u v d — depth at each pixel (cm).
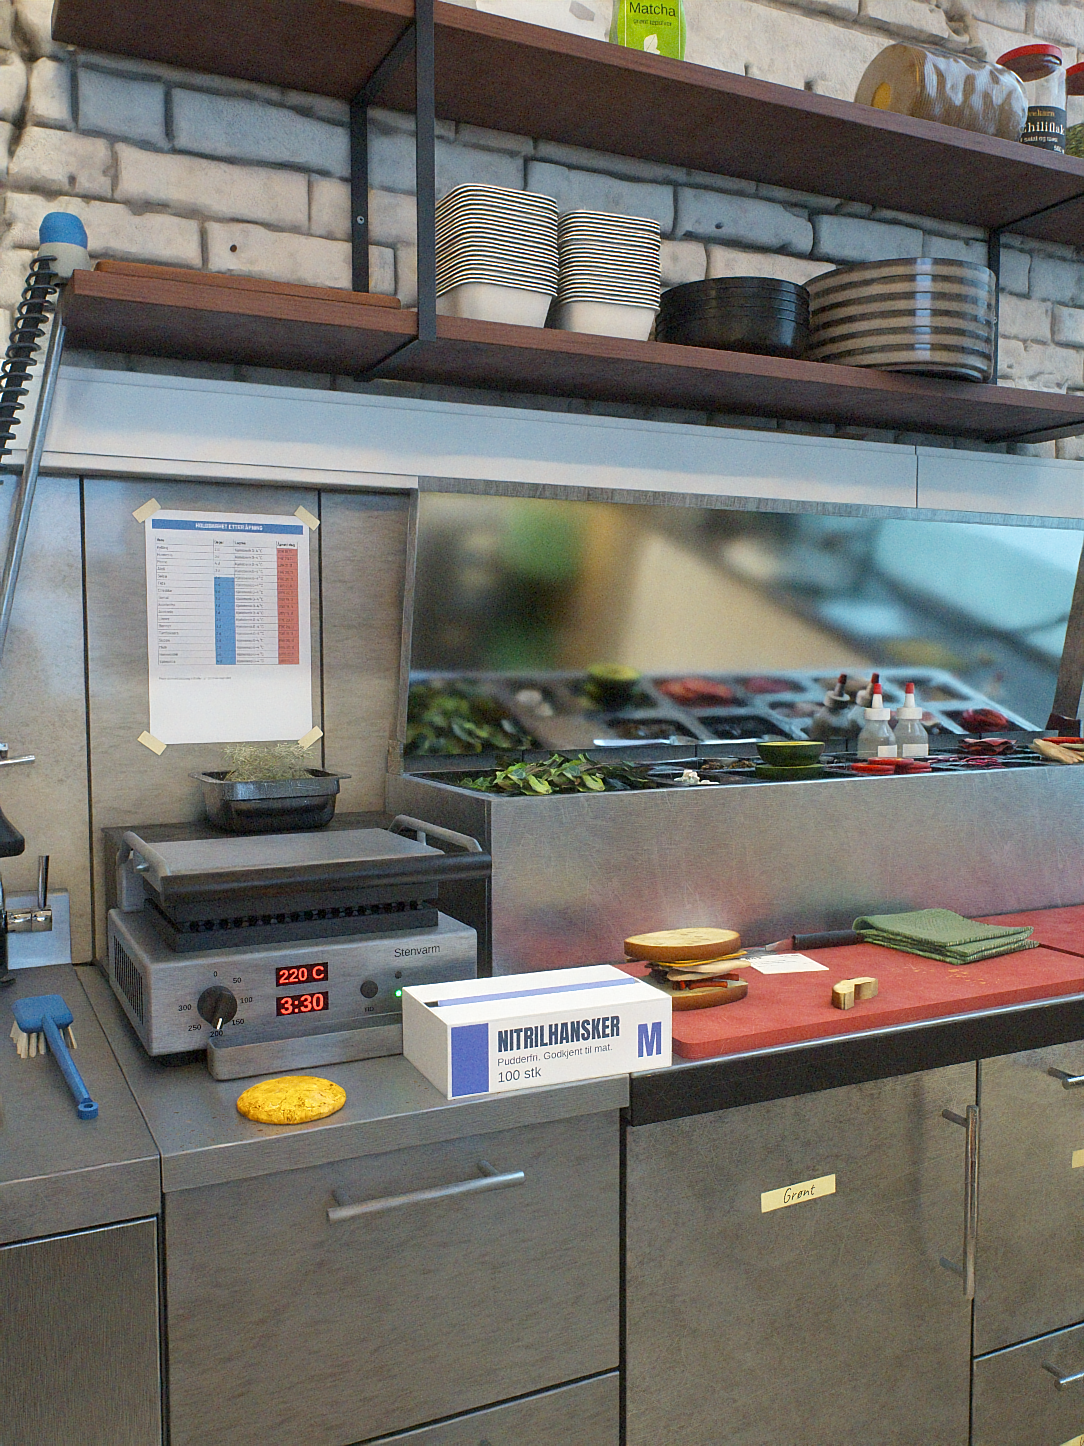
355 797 170.3
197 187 157.5
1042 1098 136.4
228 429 154.8
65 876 154.4
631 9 162.2
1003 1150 134.2
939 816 167.0
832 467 196.2
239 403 155.2
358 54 151.6
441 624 167.5
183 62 153.5
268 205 161.7
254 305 137.1
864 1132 125.4
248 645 162.6
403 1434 105.0
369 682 170.3
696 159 184.0
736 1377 120.0
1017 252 218.9
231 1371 98.0
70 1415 92.4
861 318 175.6
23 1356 90.7
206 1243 96.6
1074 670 222.0
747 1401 120.8
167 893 105.1
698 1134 116.4
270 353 153.9
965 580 206.2
